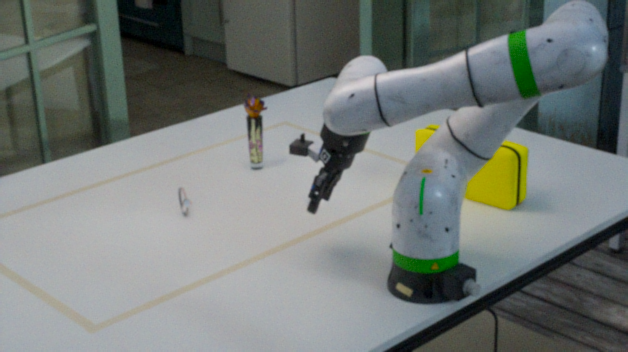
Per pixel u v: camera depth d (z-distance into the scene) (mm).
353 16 6445
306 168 2782
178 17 7013
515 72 1880
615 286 3930
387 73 2000
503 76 1888
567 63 1850
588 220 2431
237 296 2138
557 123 5113
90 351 1957
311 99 3329
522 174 2479
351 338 1974
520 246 2315
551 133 5156
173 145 2973
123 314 2082
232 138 3013
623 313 3741
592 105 4937
